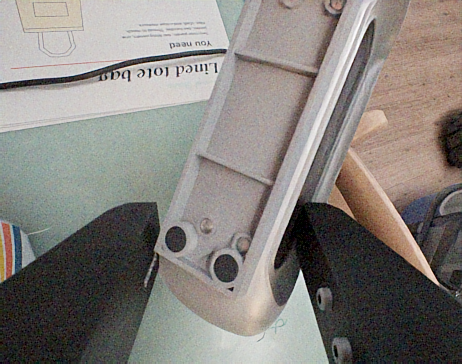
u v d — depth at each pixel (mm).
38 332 55
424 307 69
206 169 95
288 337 229
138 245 83
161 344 205
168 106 254
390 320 65
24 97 223
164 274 105
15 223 201
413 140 1305
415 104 1371
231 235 90
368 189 299
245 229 89
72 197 215
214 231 90
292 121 86
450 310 69
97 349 58
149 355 201
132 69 254
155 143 242
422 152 1300
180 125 253
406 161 1260
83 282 67
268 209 81
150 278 95
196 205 96
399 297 71
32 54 234
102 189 222
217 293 93
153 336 205
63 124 227
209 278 87
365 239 92
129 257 76
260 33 91
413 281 77
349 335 65
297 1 85
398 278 77
